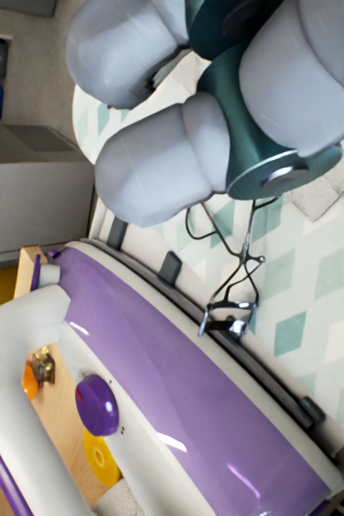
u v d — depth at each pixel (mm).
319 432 261
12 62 2441
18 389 261
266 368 283
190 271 322
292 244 222
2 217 1802
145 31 52
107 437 290
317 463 233
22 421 244
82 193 1993
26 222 1888
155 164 53
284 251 226
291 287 227
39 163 1778
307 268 217
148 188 54
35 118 2354
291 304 229
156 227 303
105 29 53
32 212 1880
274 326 240
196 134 51
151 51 54
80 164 1903
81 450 583
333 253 206
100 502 440
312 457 235
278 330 238
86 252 373
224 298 241
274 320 239
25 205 1840
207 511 223
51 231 1998
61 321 314
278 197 212
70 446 609
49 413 646
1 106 2639
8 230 1853
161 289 333
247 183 53
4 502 934
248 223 227
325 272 210
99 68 55
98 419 273
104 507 434
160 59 55
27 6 1929
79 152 1993
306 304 222
